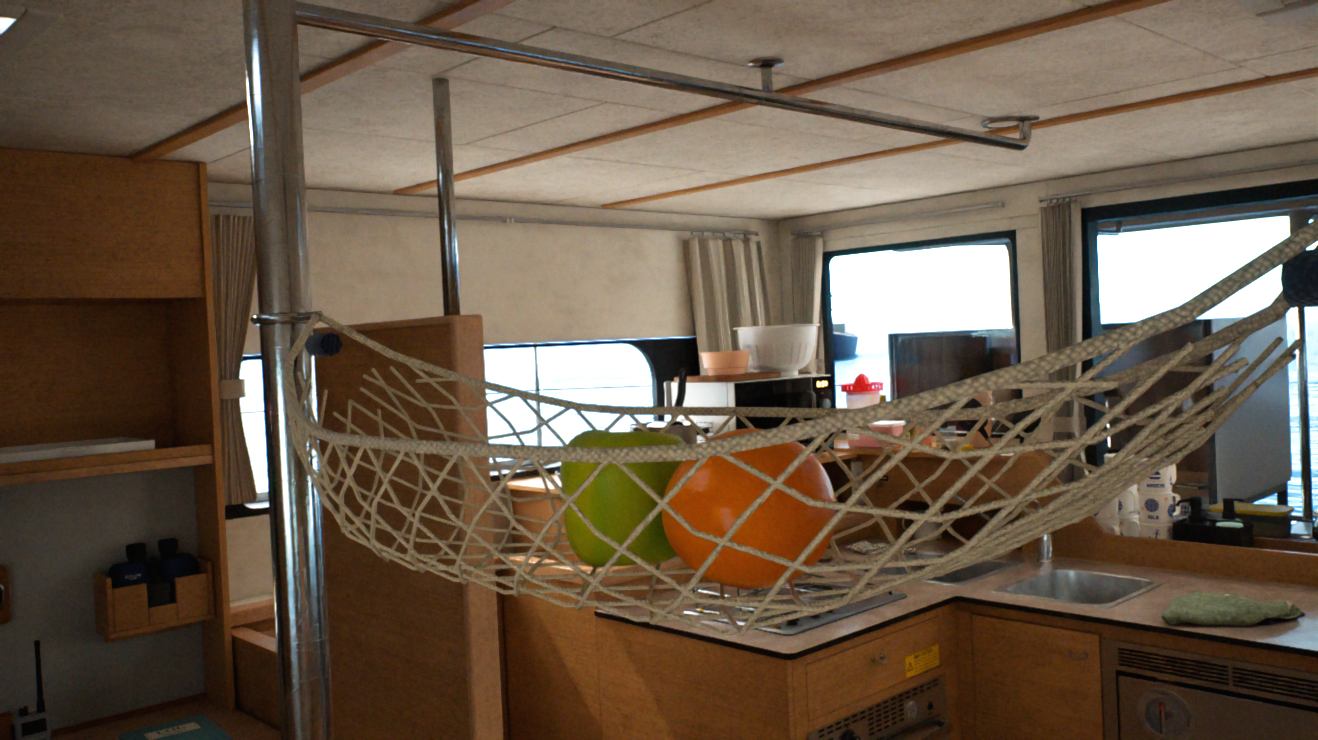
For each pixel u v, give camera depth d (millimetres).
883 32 1636
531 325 3357
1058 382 304
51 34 1459
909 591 2832
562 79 1832
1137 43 1770
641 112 2121
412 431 707
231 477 2674
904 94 2069
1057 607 2603
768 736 2379
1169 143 2785
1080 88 2088
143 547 2387
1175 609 2401
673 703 2594
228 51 1577
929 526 3494
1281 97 2263
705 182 3091
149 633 2436
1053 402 304
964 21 1598
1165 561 2939
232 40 1524
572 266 3472
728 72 1836
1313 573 2681
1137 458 329
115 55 1571
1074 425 3310
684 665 2561
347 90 1839
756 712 2401
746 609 2676
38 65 1604
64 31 1449
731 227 3985
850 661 2484
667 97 2002
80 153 2267
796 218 4103
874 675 2545
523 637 3023
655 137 2384
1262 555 2763
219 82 1748
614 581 2809
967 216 3584
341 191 2932
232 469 2682
